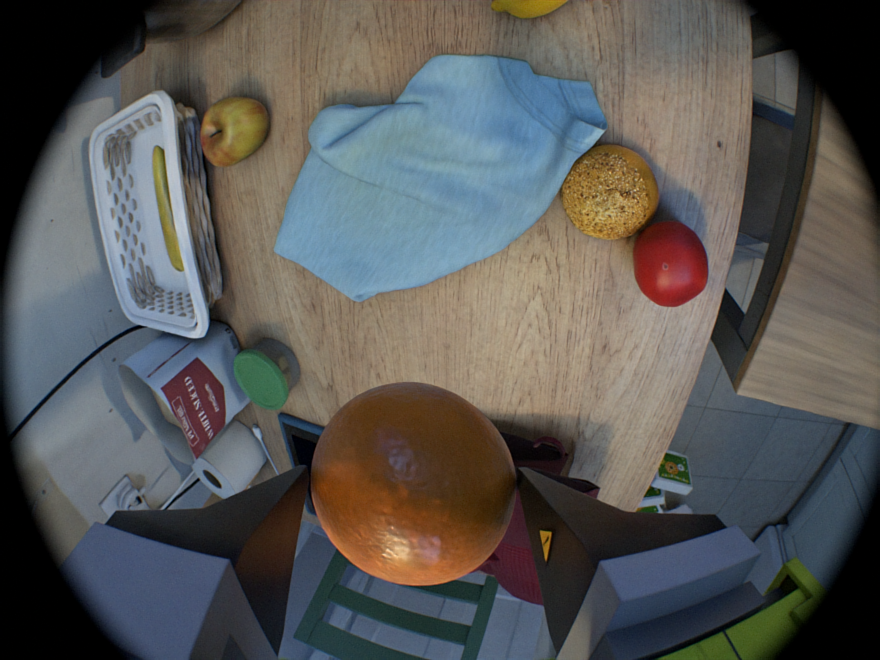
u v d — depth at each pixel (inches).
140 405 17.23
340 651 27.02
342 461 4.01
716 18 6.86
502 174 11.44
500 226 12.03
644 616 2.21
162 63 12.08
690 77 8.35
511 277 13.56
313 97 11.94
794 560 2.35
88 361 16.75
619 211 10.10
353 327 16.60
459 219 12.19
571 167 10.45
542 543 3.76
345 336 16.97
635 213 10.04
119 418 19.41
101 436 17.82
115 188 14.85
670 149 9.80
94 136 12.10
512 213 11.74
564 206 11.23
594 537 2.92
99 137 12.21
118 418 19.32
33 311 12.33
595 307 13.19
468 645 27.69
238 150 12.02
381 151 11.46
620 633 2.17
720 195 9.90
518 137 10.74
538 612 63.33
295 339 17.98
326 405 19.65
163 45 11.52
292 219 14.04
